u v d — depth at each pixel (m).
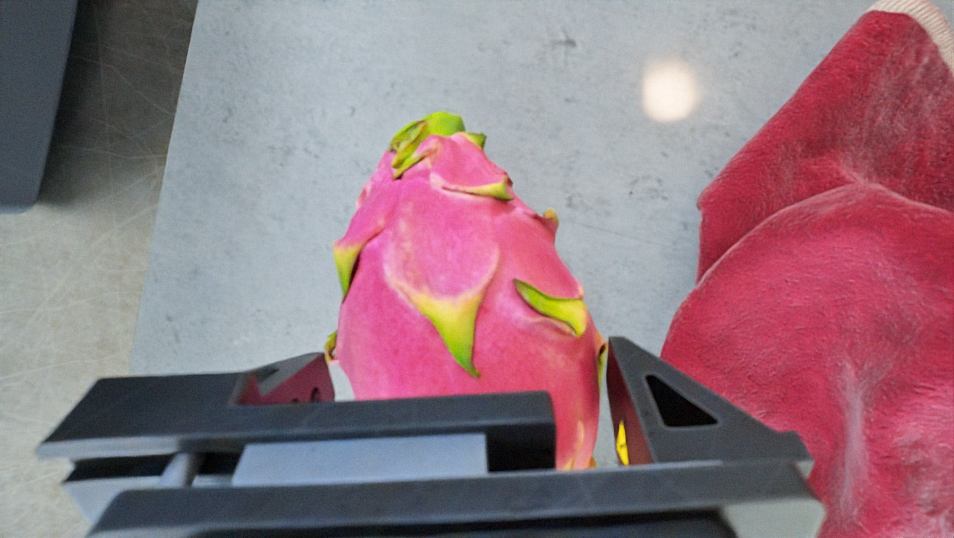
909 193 0.195
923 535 0.151
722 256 0.179
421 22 0.193
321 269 0.203
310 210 0.201
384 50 0.194
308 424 0.093
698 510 0.076
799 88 0.182
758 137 0.182
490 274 0.130
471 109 0.196
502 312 0.130
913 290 0.142
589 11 0.191
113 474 0.099
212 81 0.196
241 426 0.093
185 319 0.206
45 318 0.208
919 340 0.142
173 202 0.201
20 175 0.186
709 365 0.181
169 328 0.207
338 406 0.096
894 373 0.147
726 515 0.077
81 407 0.099
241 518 0.078
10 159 0.181
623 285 0.203
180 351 0.208
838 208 0.155
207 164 0.199
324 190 0.200
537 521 0.077
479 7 0.192
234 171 0.199
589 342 0.148
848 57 0.178
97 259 0.205
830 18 0.191
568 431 0.137
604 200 0.199
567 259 0.202
